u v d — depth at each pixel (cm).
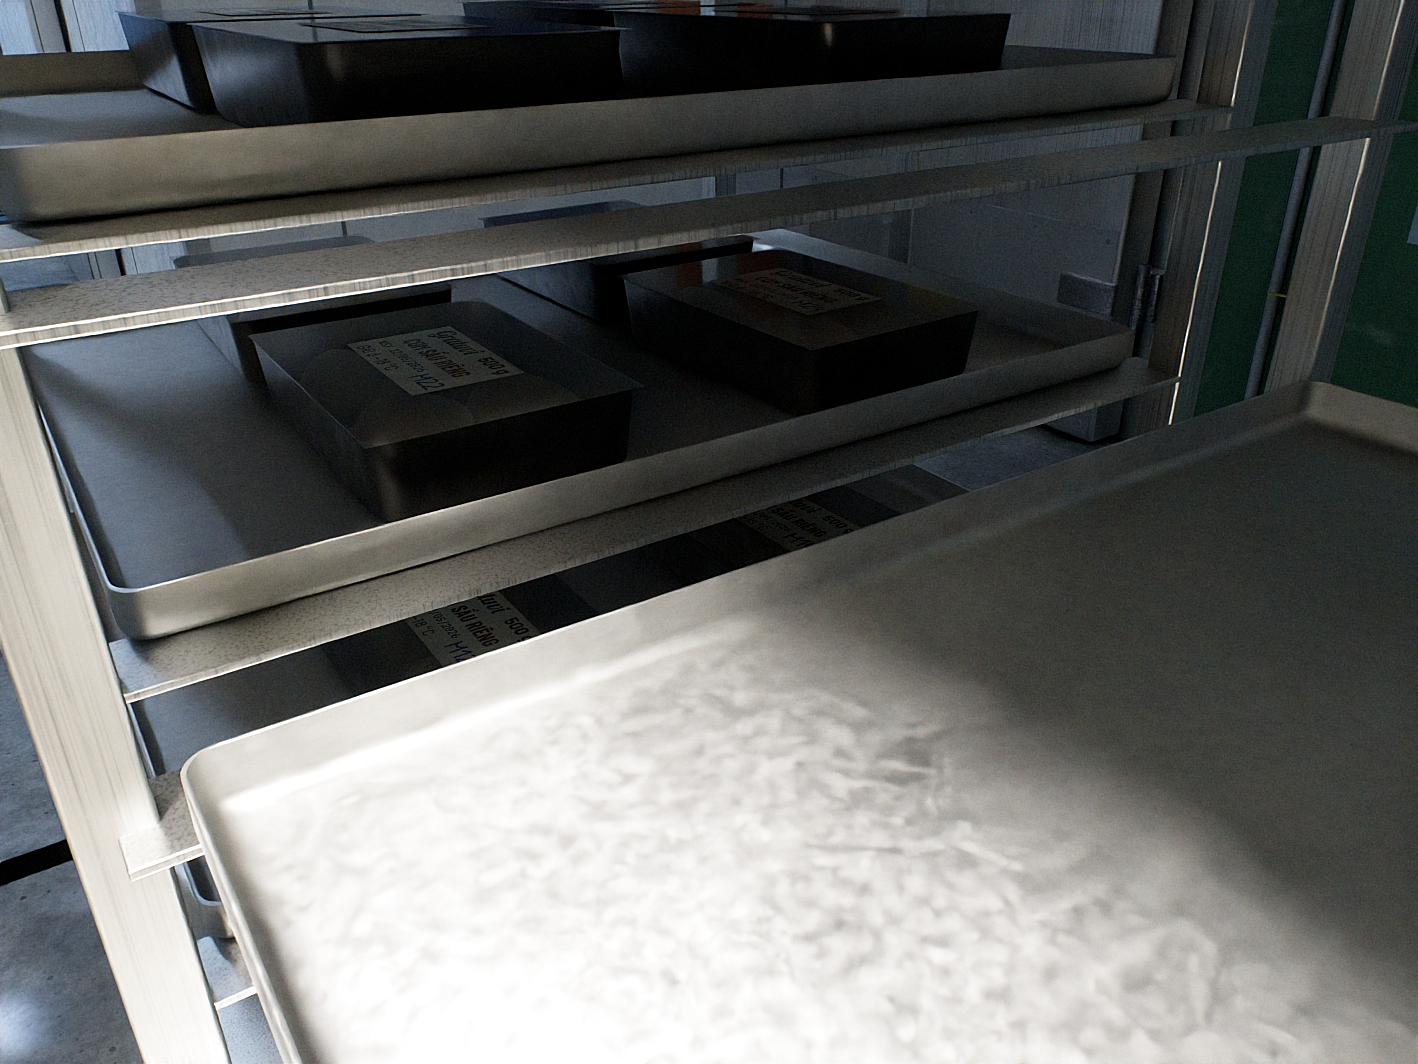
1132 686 40.1
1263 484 55.5
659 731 38.0
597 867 32.3
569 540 51.1
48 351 76.3
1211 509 53.0
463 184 42.6
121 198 37.1
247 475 57.4
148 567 48.7
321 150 40.0
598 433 54.8
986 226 225.2
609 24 71.0
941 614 44.7
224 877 28.9
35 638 30.3
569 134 45.0
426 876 32.0
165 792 35.7
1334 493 54.5
